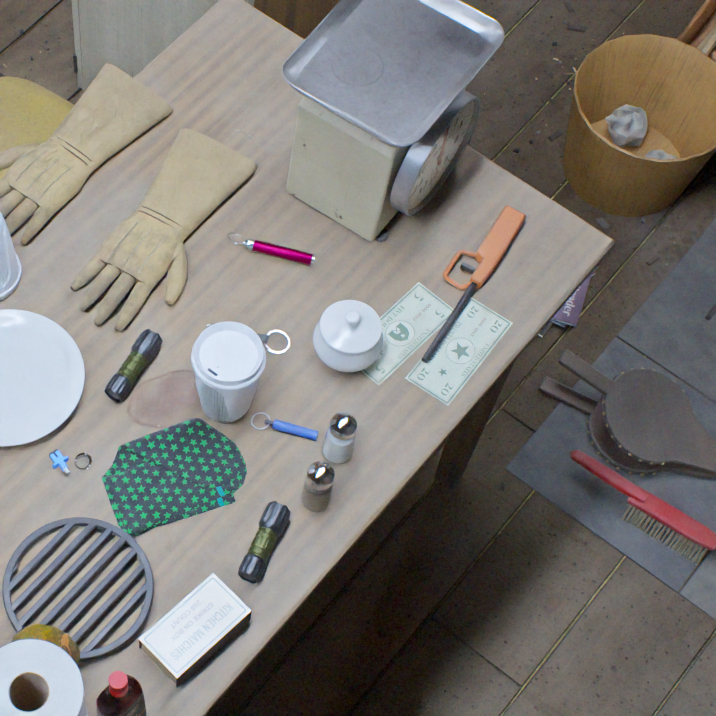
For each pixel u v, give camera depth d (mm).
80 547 1899
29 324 2032
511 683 2589
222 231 2116
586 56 2933
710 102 2963
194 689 1815
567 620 2641
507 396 2843
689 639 2623
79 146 2151
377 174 1980
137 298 2039
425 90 1929
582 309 2929
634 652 2613
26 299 2066
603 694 2579
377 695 2579
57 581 1859
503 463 2778
